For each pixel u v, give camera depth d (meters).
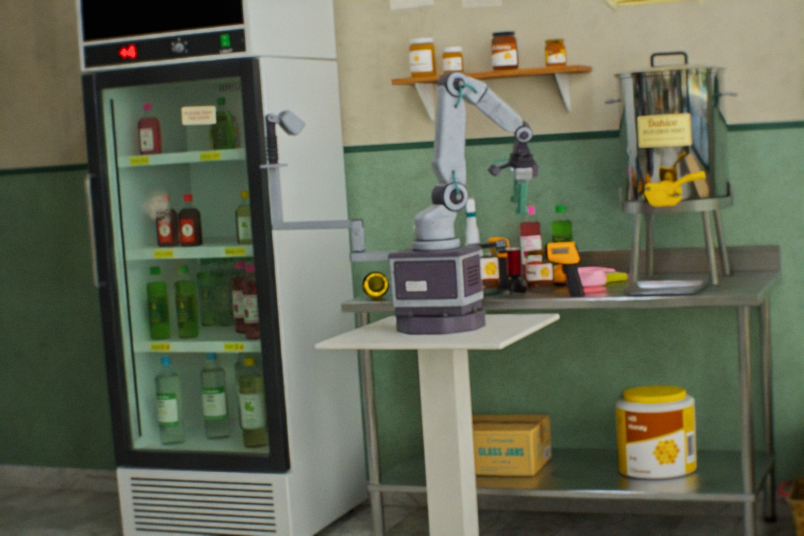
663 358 4.330
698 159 3.880
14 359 5.228
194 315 4.388
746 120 4.153
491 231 4.486
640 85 3.897
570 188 4.375
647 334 4.340
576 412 4.453
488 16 4.405
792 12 4.065
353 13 4.569
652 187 3.838
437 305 3.609
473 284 3.648
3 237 5.181
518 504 4.556
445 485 3.702
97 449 5.137
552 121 4.371
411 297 3.631
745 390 3.722
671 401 3.984
